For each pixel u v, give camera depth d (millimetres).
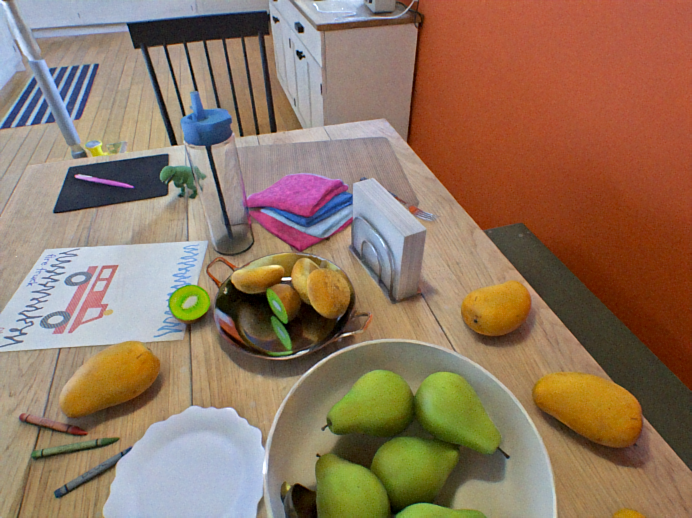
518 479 410
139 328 604
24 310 631
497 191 1547
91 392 479
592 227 1153
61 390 533
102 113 3011
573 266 1250
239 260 713
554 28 1148
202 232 770
